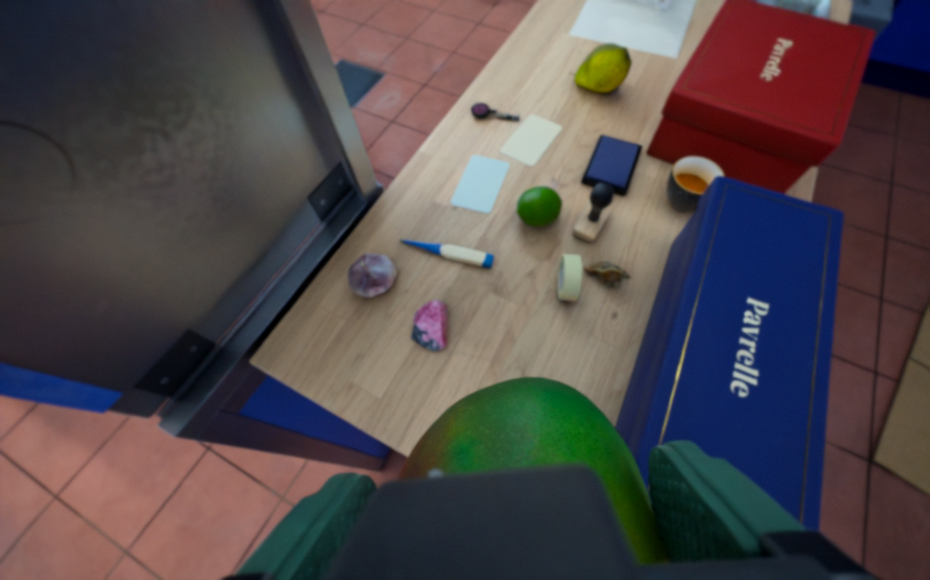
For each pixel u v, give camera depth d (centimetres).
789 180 52.1
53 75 25.4
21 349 30.1
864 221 159.5
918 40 173.9
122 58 28.1
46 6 23.9
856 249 153.6
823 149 46.9
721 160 54.8
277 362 46.6
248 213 43.2
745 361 32.8
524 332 47.7
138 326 37.4
